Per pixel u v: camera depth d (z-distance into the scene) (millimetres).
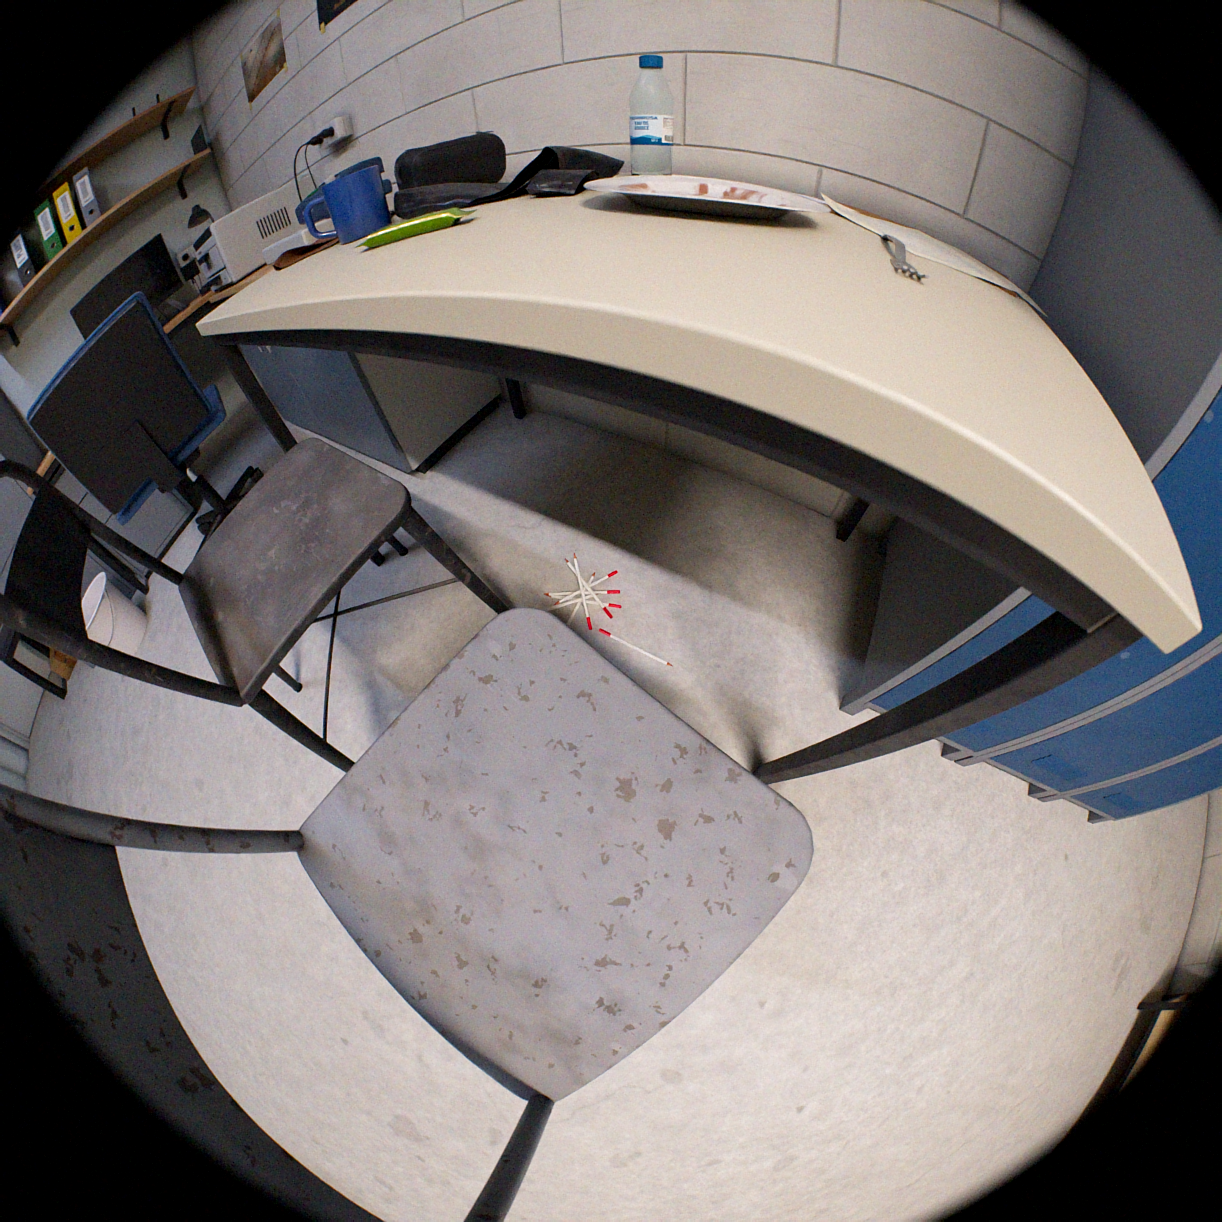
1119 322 148
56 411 236
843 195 417
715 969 229
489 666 365
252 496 510
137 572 928
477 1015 205
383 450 1033
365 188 287
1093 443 105
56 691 620
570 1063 183
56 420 245
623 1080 397
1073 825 530
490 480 1111
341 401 918
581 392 188
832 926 545
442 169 437
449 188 347
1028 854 531
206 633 382
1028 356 146
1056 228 220
